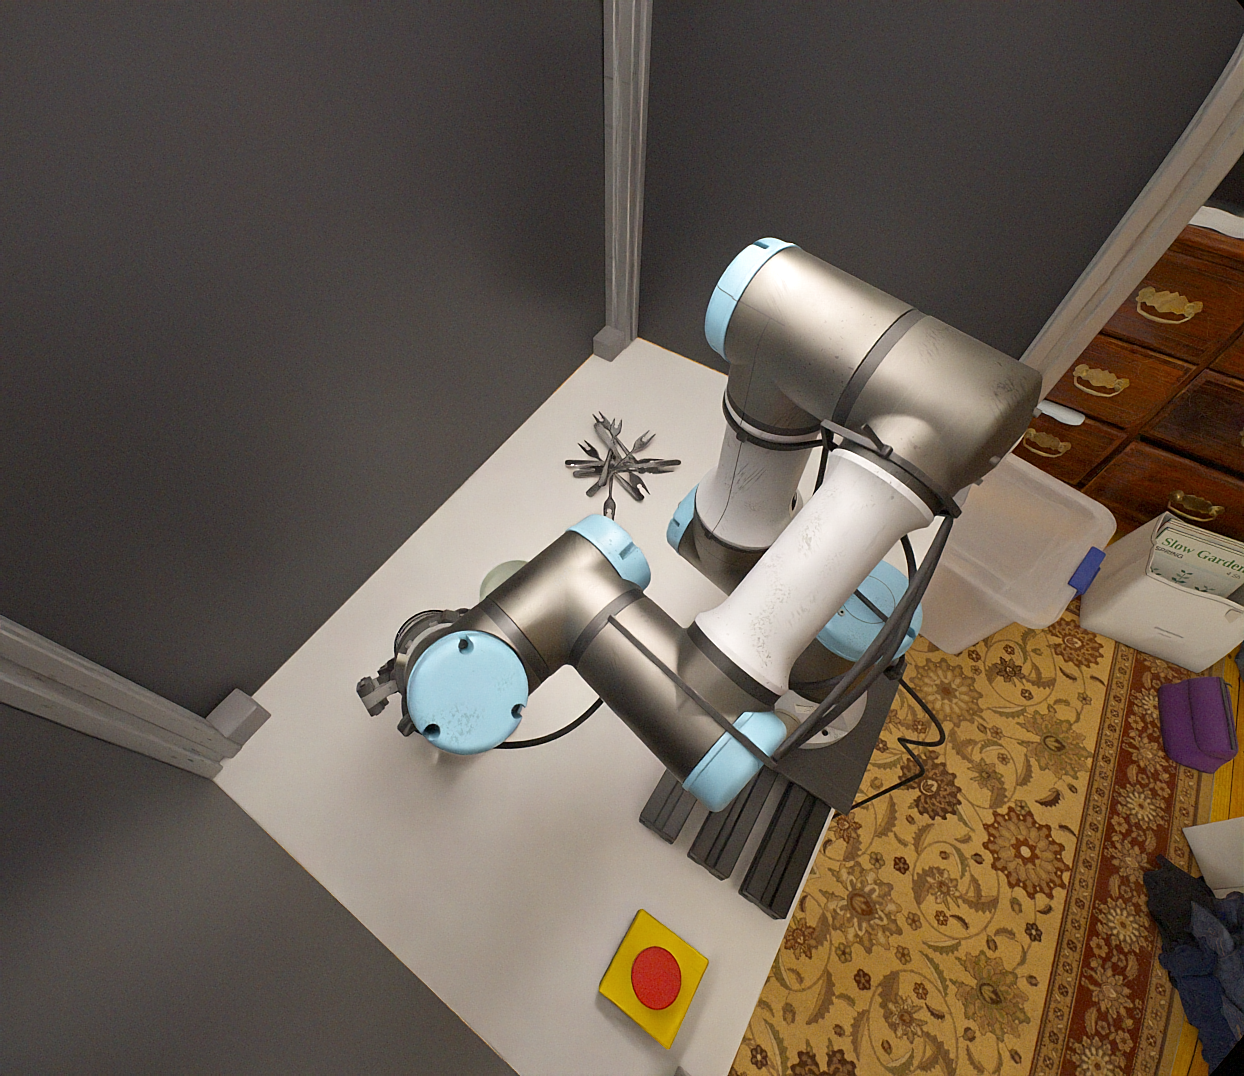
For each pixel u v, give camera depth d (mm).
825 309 314
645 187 815
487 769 635
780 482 431
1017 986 1135
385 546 763
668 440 893
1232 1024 1000
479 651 314
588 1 625
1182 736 1337
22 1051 177
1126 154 524
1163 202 503
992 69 535
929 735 1394
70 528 435
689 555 550
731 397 391
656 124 745
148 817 419
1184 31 453
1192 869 1240
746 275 335
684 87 695
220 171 410
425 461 753
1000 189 593
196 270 426
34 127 324
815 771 588
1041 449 1635
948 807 1308
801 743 293
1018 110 545
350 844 595
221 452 508
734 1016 520
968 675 1474
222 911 371
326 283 518
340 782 628
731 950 546
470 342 719
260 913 410
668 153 762
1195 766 1333
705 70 669
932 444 289
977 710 1426
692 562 555
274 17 395
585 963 541
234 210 429
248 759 641
